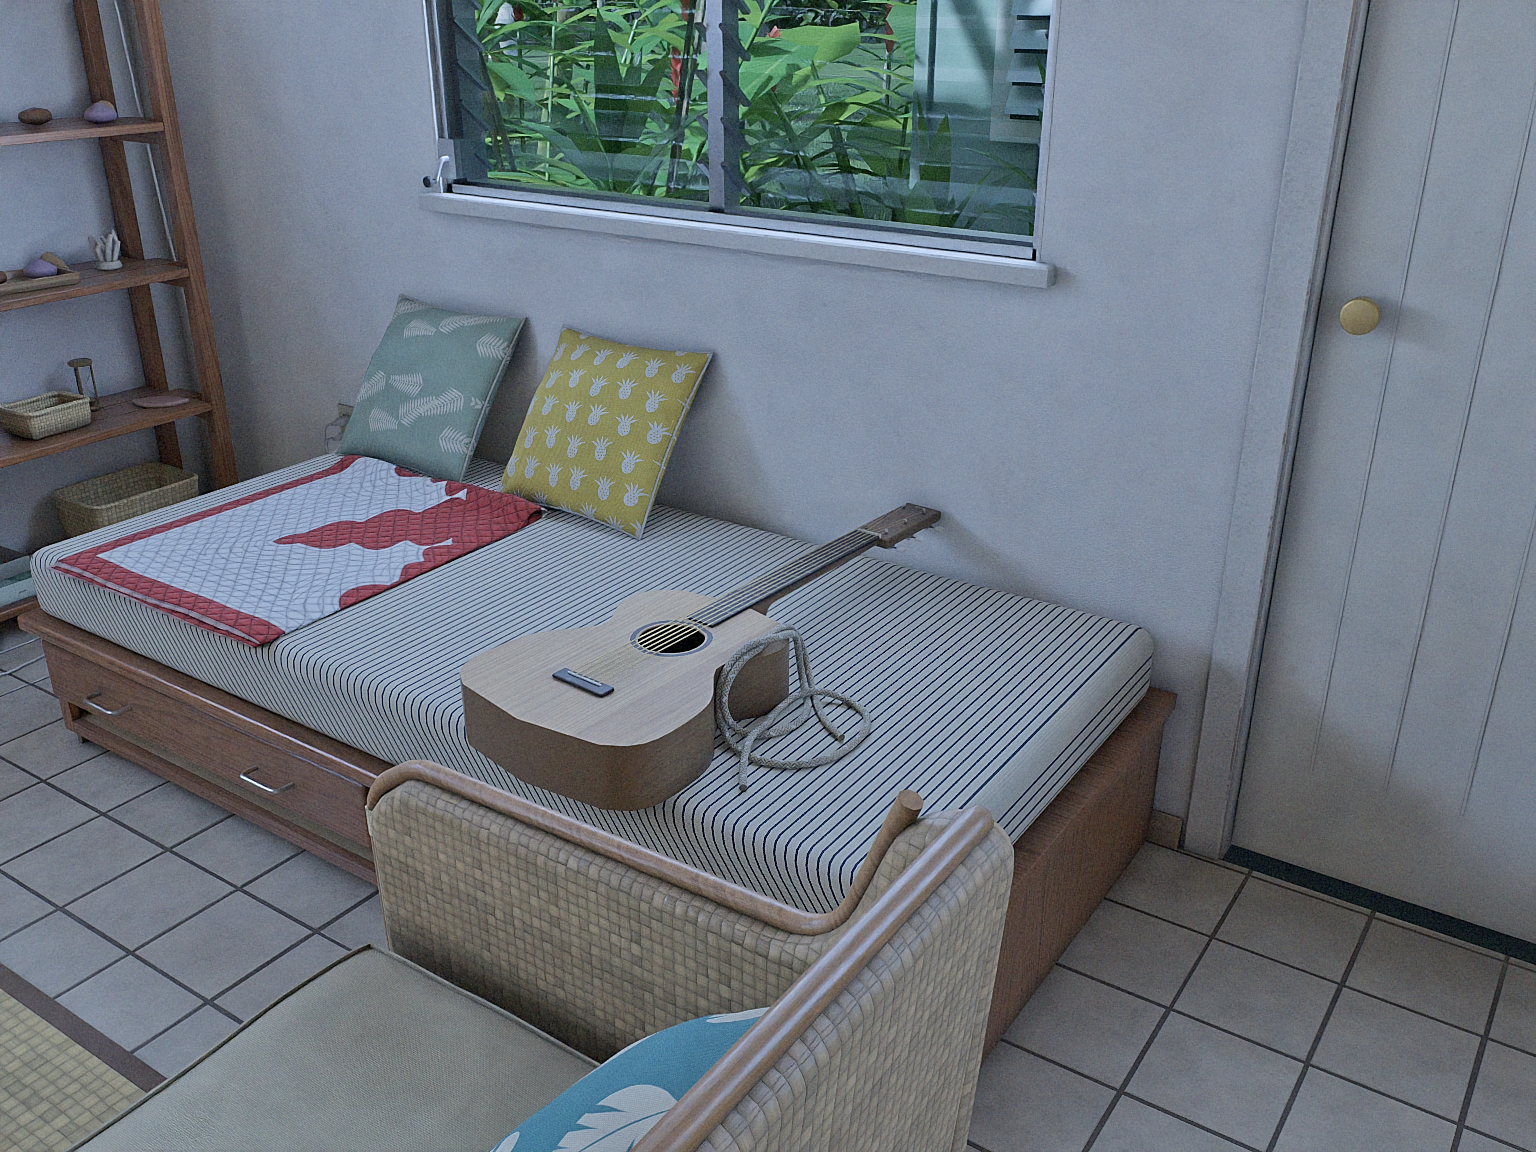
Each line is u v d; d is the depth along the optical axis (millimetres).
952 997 1059
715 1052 1049
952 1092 1149
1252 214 2015
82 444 3201
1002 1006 1972
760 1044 824
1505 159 1844
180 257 3326
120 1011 2056
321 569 2464
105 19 3309
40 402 3274
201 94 3291
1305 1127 1848
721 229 2524
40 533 3470
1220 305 2086
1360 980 2119
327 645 2202
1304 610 2214
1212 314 2097
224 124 3280
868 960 917
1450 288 1935
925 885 975
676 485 2845
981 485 2431
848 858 1670
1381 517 2096
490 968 1549
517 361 2987
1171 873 2372
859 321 2459
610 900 1380
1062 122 2129
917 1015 996
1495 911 2203
